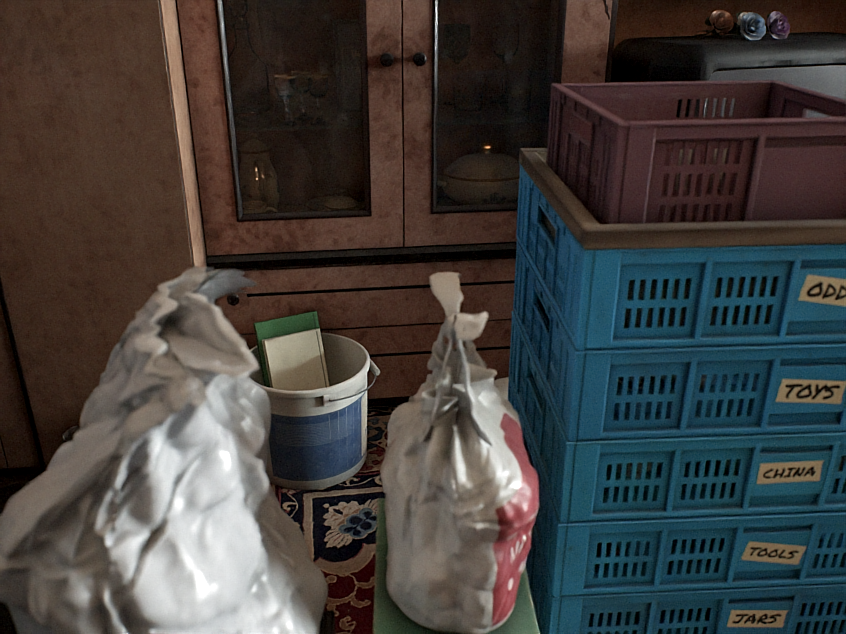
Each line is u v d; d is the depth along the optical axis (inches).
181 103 61.45
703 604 43.96
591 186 37.92
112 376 31.96
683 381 37.77
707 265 35.02
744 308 36.34
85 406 31.98
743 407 38.60
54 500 24.45
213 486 27.25
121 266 61.94
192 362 26.73
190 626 24.98
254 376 71.15
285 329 70.96
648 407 41.19
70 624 23.81
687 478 40.23
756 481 40.31
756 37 67.25
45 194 58.90
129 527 24.85
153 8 54.63
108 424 30.33
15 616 28.58
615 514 40.61
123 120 57.44
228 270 33.31
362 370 66.76
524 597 37.91
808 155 34.68
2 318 62.44
